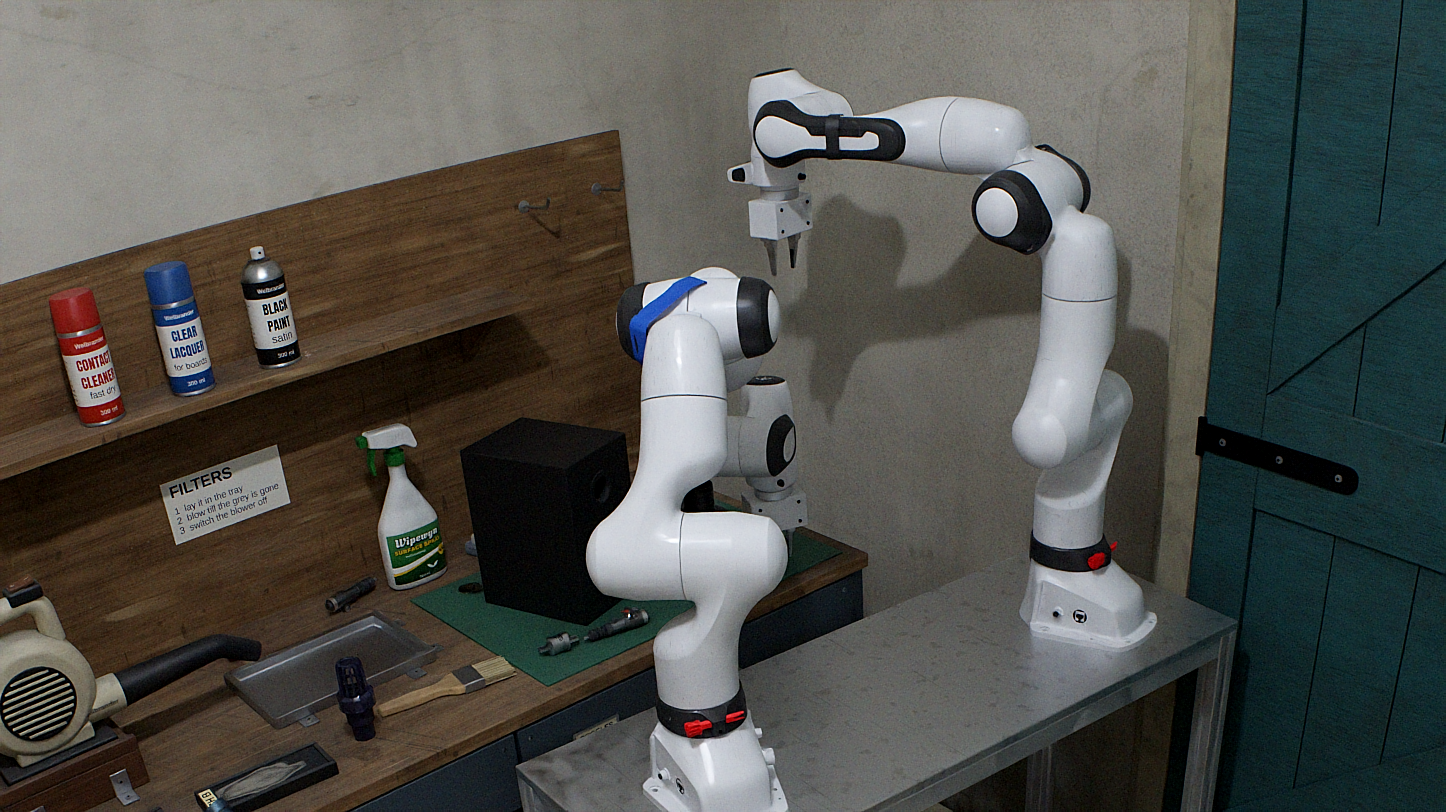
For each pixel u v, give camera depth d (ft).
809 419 10.157
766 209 7.446
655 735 6.401
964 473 9.216
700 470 5.838
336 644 7.644
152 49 6.394
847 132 6.694
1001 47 7.545
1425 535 6.691
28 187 6.298
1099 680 7.101
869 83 8.375
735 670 6.241
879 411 9.574
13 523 6.864
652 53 8.205
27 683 6.224
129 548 7.331
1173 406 7.510
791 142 6.859
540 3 7.606
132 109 6.459
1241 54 6.313
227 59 6.651
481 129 7.715
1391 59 5.808
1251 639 7.813
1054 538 7.280
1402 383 6.475
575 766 6.764
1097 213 7.571
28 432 6.656
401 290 7.755
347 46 7.018
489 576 7.790
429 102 7.447
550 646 7.332
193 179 6.804
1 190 6.222
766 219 7.479
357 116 7.220
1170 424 7.577
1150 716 8.588
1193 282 7.078
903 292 8.933
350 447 7.953
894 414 9.476
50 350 6.639
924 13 7.828
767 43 8.699
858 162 8.732
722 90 8.636
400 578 8.097
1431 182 5.931
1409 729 7.252
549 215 8.163
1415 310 6.264
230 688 7.338
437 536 8.139
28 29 5.983
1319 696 7.614
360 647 7.595
